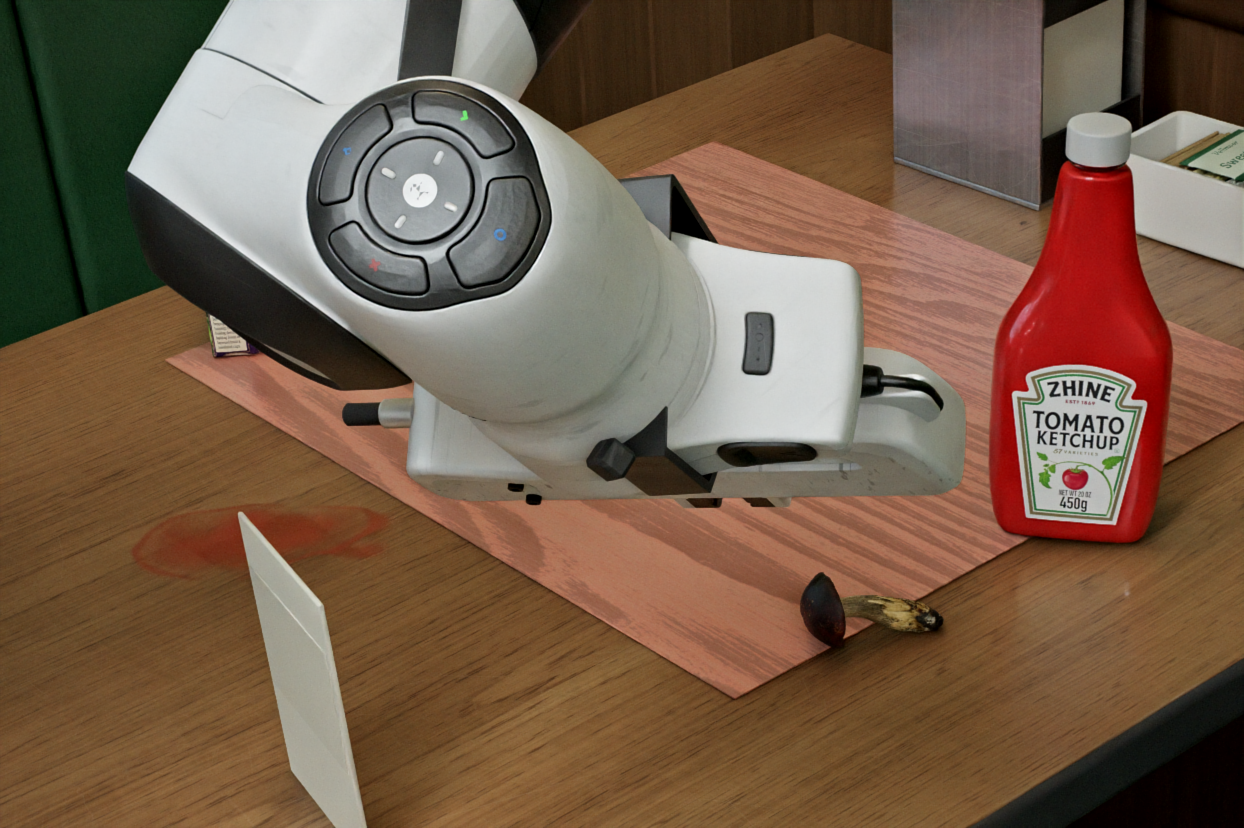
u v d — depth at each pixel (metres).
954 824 1.176
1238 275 1.607
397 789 1.219
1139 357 1.308
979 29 1.677
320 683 1.136
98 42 2.136
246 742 1.257
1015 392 1.328
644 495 1.048
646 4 2.161
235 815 1.209
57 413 1.541
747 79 1.906
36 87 2.122
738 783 1.209
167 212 0.876
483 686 1.285
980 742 1.226
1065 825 1.216
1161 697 1.247
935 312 1.584
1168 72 1.776
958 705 1.251
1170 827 2.029
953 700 1.254
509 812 1.200
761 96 1.879
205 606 1.358
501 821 1.195
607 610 1.332
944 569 1.347
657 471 0.918
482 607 1.344
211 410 1.534
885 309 1.591
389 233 0.806
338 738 1.139
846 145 1.800
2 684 1.309
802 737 1.236
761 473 1.008
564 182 0.814
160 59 2.172
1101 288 1.299
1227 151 1.629
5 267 2.126
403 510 1.428
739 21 2.083
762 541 1.379
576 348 0.840
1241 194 1.591
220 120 0.870
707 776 1.215
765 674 1.278
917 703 1.254
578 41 2.246
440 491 1.051
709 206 1.726
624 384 0.883
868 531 1.382
